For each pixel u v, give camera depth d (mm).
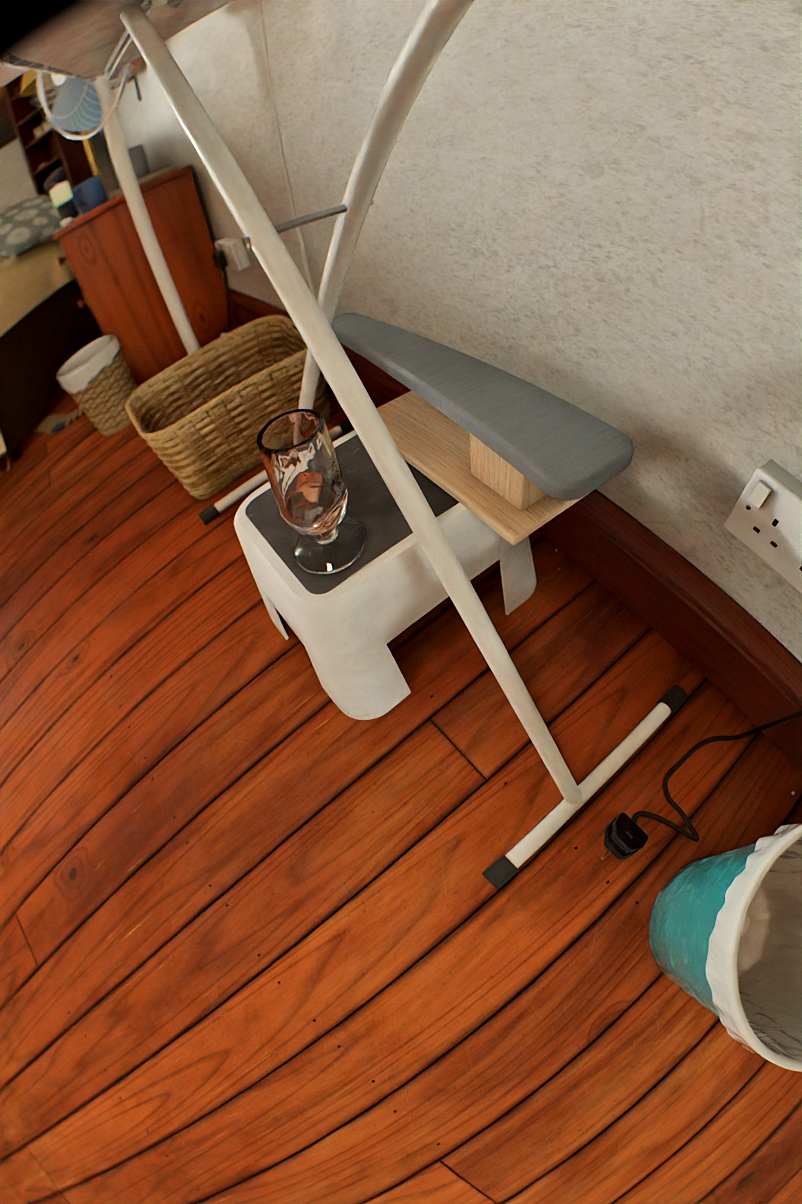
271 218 593
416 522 348
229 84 280
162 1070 413
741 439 382
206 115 124
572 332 432
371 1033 469
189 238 718
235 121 375
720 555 508
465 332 547
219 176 163
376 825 571
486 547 545
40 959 447
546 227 339
